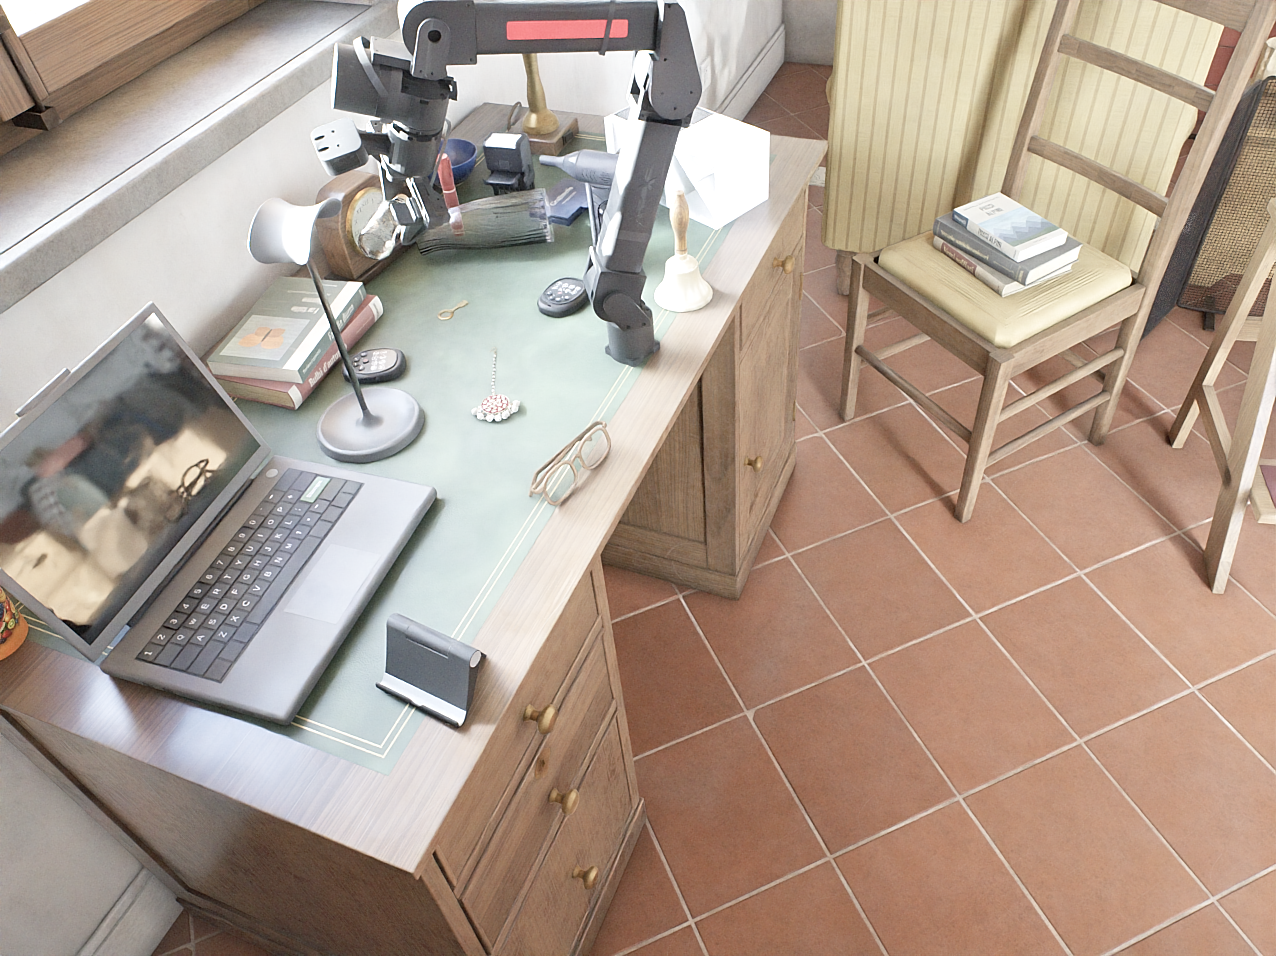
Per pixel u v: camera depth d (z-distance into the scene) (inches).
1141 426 86.98
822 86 140.20
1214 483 81.62
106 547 38.45
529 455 45.68
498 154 59.36
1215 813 62.08
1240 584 74.31
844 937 58.49
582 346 51.26
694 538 73.93
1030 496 82.12
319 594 39.75
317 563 40.95
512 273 56.65
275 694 36.49
